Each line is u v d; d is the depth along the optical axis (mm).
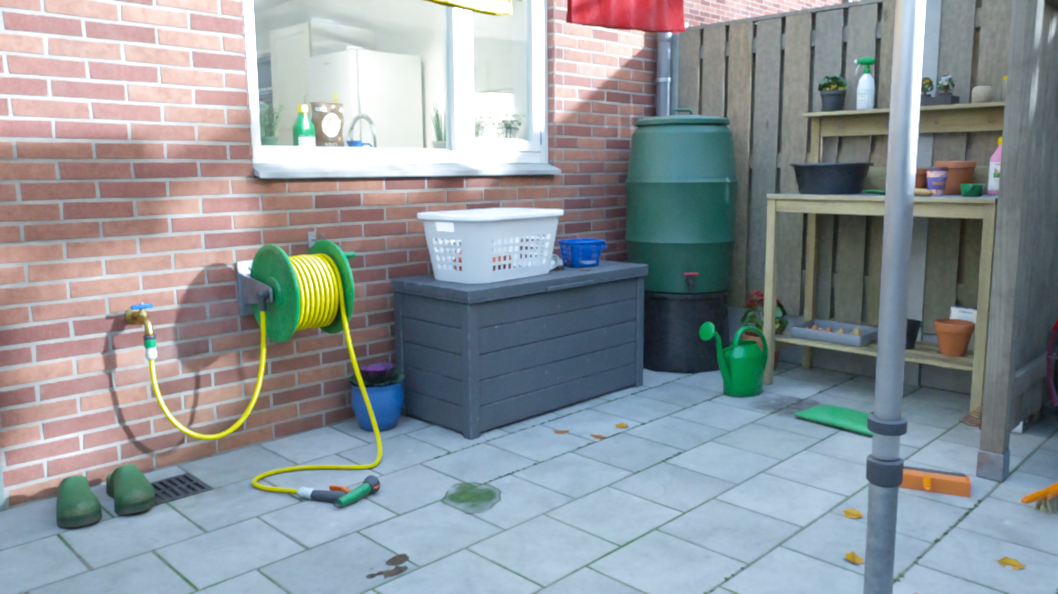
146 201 2687
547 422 3287
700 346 4050
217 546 2221
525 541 2236
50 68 2452
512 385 3215
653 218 3983
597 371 3587
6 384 2448
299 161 3114
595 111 4239
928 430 3147
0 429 2452
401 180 3407
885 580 1460
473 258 3120
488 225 3097
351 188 3239
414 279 3299
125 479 2474
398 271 3439
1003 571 2048
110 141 2595
